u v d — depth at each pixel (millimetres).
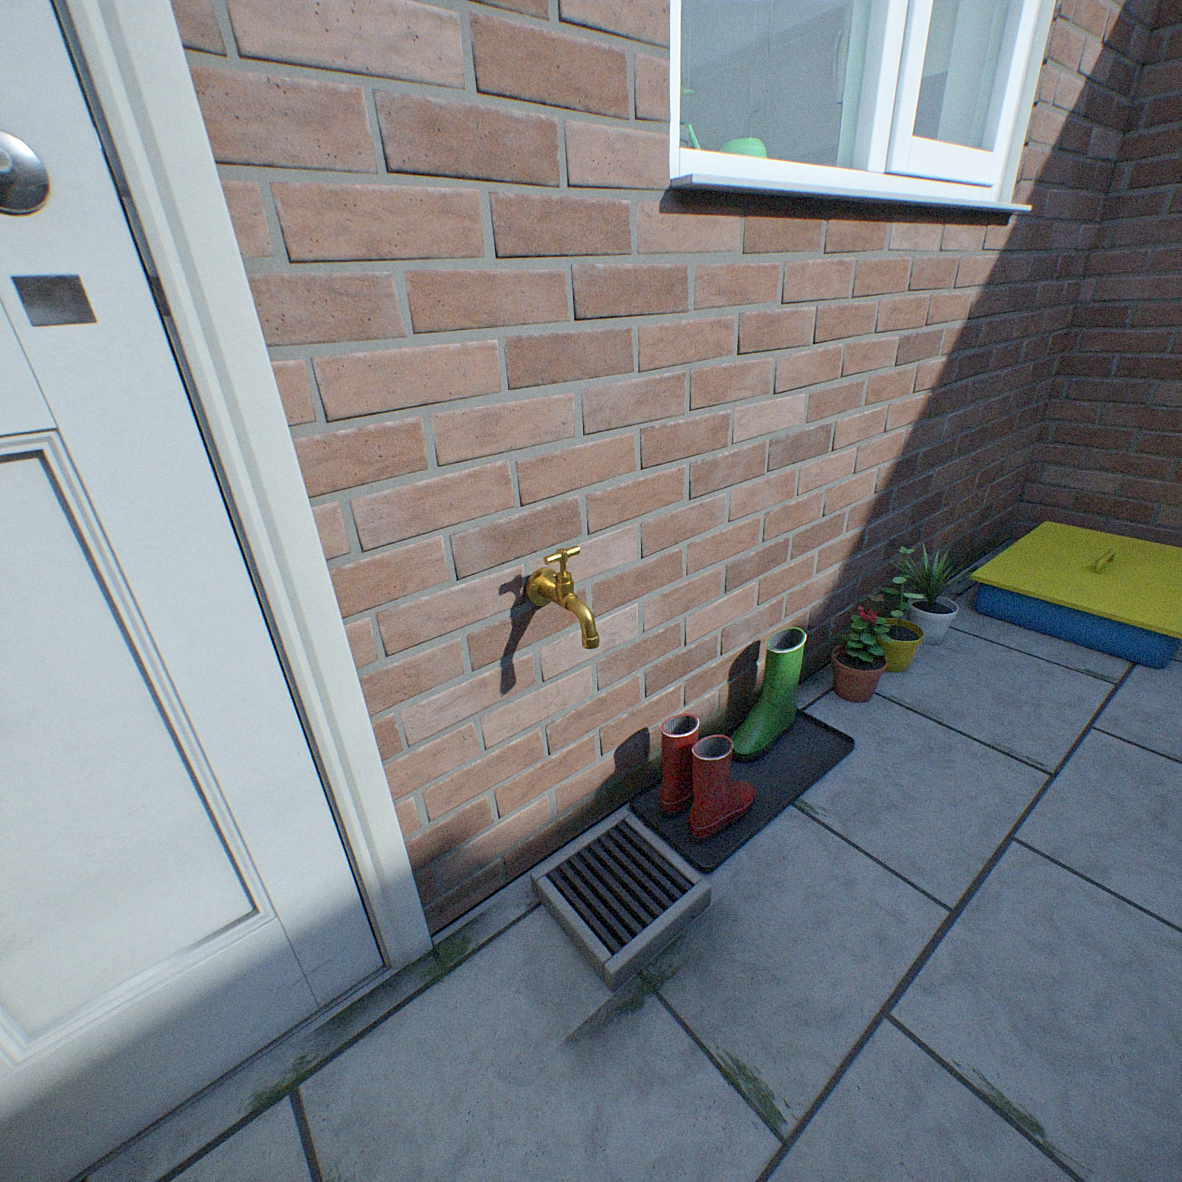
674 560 1047
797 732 1344
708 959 904
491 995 874
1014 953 887
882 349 1256
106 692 585
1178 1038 777
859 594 1575
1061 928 916
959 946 901
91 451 505
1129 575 1680
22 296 451
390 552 708
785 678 1253
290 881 762
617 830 1095
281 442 577
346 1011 865
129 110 447
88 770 596
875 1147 697
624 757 1143
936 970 872
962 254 1346
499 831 984
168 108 455
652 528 982
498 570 816
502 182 653
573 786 1072
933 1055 778
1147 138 1672
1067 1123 707
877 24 1017
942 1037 795
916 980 861
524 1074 782
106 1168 720
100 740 595
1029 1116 715
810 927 940
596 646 801
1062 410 2015
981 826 1093
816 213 990
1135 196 1726
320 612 655
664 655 1120
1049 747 1263
